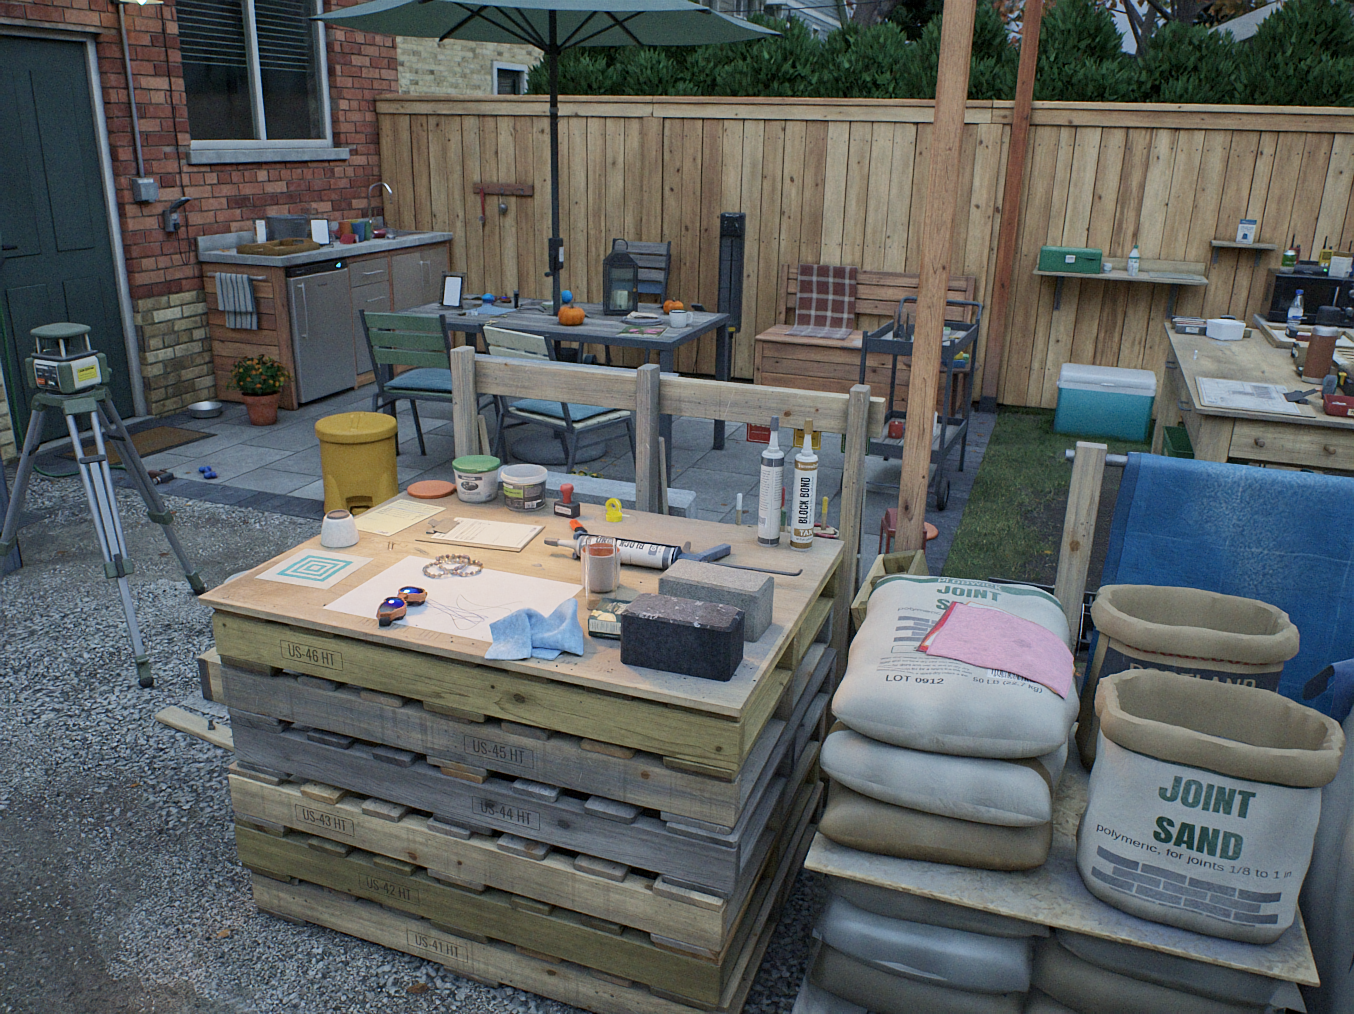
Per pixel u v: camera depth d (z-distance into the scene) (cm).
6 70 518.0
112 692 326.9
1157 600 211.7
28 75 529.9
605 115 718.9
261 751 220.1
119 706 319.3
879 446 506.3
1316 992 188.6
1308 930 198.3
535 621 192.9
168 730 307.1
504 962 213.9
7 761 289.2
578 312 521.2
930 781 176.7
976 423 654.9
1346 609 220.4
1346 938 176.6
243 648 211.7
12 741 298.3
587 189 742.1
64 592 394.5
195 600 390.6
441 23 558.2
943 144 341.3
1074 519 235.9
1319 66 651.8
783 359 666.1
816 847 188.8
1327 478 216.3
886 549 408.8
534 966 211.3
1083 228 638.4
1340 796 195.6
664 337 499.7
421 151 777.0
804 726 241.0
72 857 252.2
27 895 239.2
